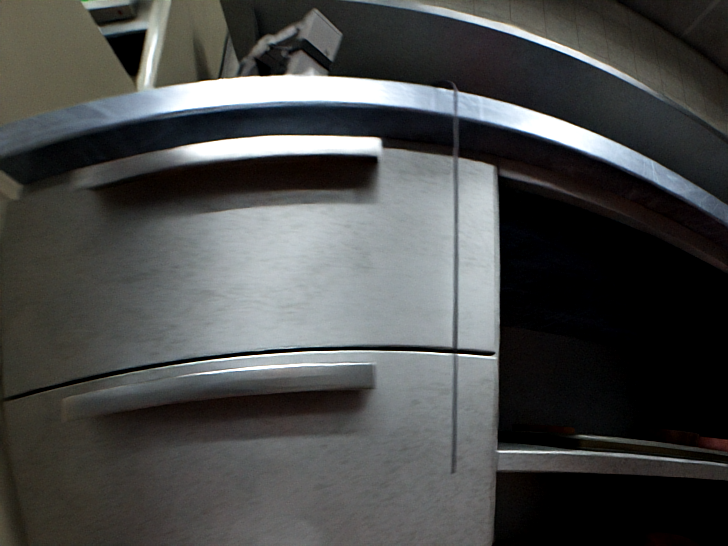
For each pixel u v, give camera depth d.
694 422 1.024
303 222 0.243
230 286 0.249
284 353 0.283
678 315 0.666
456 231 0.239
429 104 0.200
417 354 0.309
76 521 0.273
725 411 0.893
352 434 0.320
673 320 0.706
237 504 0.315
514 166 0.272
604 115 0.645
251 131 0.199
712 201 0.279
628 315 0.739
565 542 0.842
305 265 0.259
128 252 0.207
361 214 0.252
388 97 0.190
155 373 0.256
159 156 0.160
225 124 0.182
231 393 0.254
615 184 0.283
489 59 0.498
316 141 0.191
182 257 0.226
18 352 0.200
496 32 0.409
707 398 0.952
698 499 1.052
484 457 0.356
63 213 0.168
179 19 0.249
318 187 0.232
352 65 0.510
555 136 0.230
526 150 0.252
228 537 0.322
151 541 0.302
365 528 0.352
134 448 0.271
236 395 0.256
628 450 0.527
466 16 0.376
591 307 0.730
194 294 0.242
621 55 0.631
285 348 0.282
